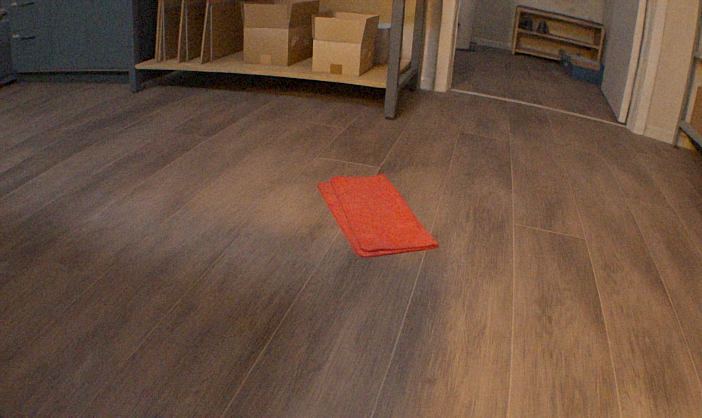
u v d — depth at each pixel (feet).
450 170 4.649
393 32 5.368
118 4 6.451
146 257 3.069
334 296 2.867
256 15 6.040
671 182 5.031
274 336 2.533
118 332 2.426
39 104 6.435
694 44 5.603
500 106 7.051
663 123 6.546
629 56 6.720
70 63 7.230
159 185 4.017
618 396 2.197
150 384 2.142
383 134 5.430
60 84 7.589
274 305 2.757
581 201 4.276
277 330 2.576
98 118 5.685
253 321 2.623
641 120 6.622
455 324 2.701
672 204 4.445
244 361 2.354
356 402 2.177
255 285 2.906
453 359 2.454
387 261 3.222
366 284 2.989
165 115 5.769
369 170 4.511
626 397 2.185
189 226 3.452
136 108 6.053
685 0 5.489
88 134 5.146
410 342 2.557
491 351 2.513
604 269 3.270
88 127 5.372
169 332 2.478
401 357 2.455
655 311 2.835
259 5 5.943
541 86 8.912
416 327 2.666
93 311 2.545
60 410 1.896
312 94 6.806
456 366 2.410
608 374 2.342
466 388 2.276
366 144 5.111
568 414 2.111
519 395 2.233
